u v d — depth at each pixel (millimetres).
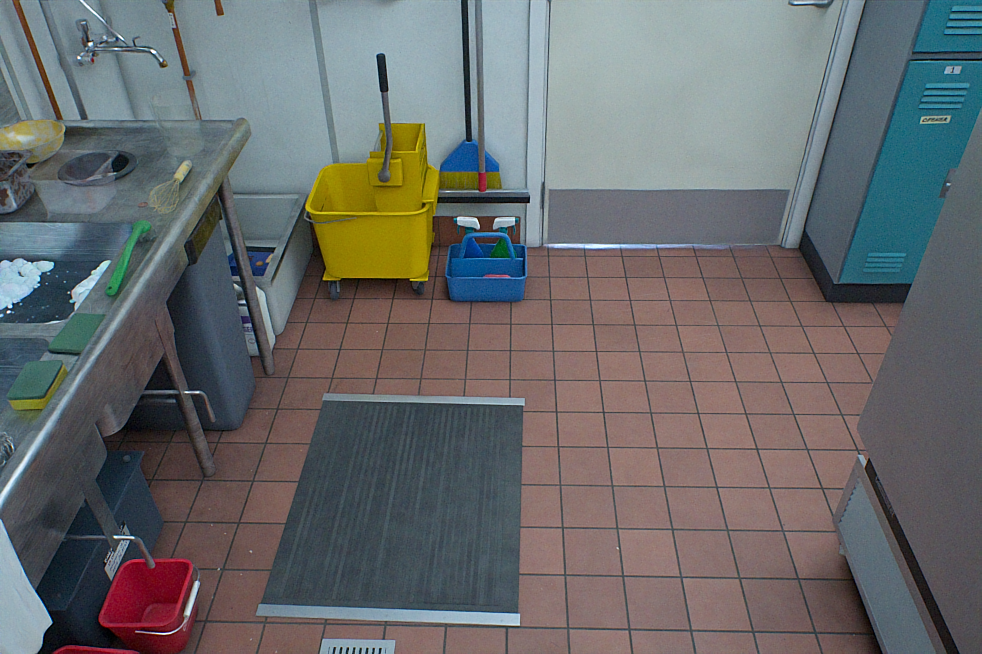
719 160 3065
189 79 2861
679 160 3069
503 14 2744
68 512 1548
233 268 3076
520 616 1991
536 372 2709
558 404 2585
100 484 1987
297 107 2978
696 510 2242
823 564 2098
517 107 2953
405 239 2856
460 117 2984
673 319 2929
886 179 2633
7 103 2178
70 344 1488
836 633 1944
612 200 3186
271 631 1968
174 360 1866
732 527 2195
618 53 2817
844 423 2501
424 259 2954
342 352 2806
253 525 2222
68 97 2572
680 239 3291
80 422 1454
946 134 2529
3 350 1545
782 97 2901
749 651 1910
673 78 2868
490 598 2027
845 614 1984
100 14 2767
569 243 3320
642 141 3024
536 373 2705
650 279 3131
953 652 1472
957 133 2525
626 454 2411
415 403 2594
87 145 2178
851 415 2528
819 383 2647
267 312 2760
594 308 2988
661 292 3062
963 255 1401
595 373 2701
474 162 3035
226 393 2411
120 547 1977
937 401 1484
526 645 1930
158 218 1865
